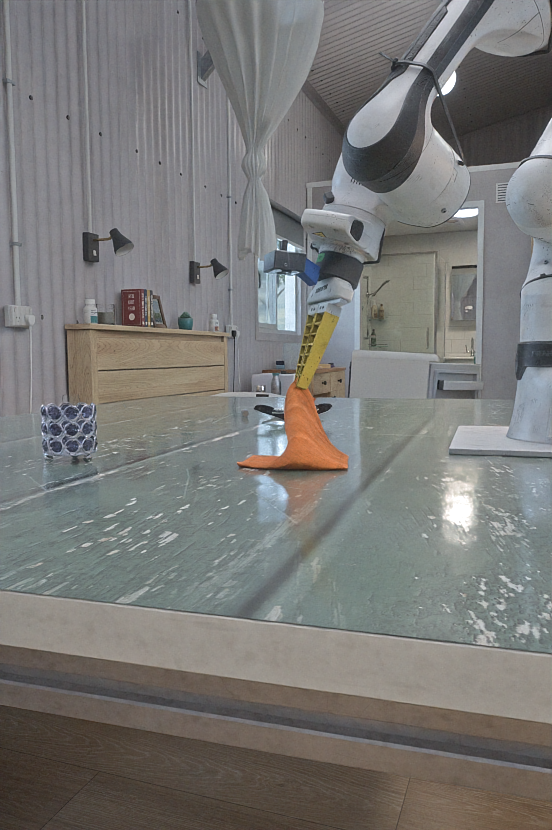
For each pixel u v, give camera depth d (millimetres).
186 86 3827
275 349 5251
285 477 752
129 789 1404
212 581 408
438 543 485
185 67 3776
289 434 810
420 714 338
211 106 4121
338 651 337
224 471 794
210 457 904
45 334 2749
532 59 6236
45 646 391
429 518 559
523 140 7626
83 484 721
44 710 407
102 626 378
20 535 517
